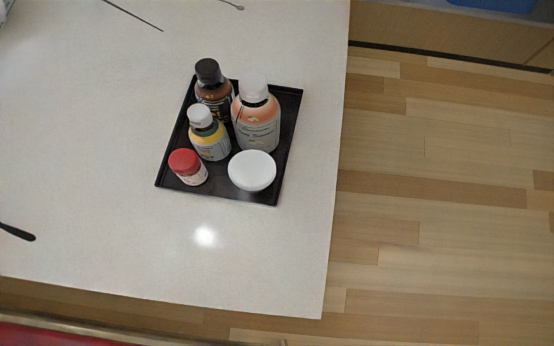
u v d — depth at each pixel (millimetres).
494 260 1259
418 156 1383
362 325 1186
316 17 730
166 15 727
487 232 1292
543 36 1282
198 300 553
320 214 600
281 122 647
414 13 1274
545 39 1296
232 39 708
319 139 642
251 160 530
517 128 1433
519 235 1290
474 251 1270
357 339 1171
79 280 558
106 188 608
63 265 565
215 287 560
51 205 596
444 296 1218
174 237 584
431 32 1365
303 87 675
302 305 554
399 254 1264
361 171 1360
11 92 665
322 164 628
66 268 563
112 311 1184
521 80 1510
